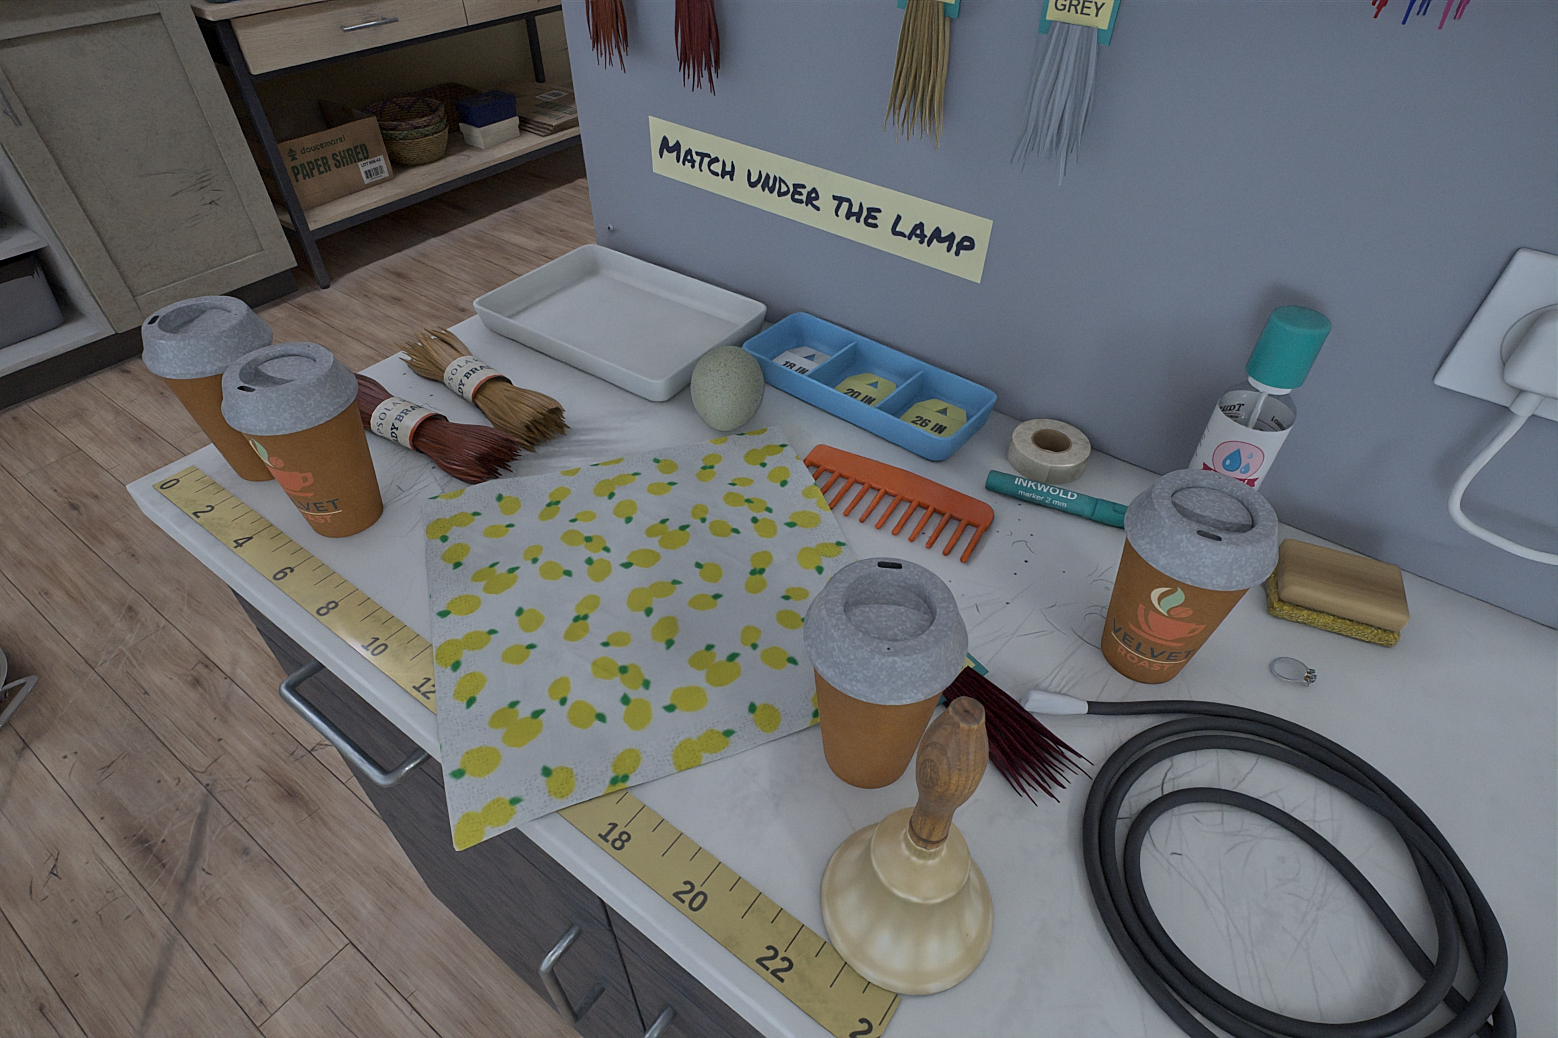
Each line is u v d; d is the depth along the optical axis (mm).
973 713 294
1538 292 440
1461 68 416
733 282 798
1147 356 595
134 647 1555
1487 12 400
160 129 2058
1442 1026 367
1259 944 391
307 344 528
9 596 1640
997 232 610
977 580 559
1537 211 429
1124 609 473
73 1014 1111
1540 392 444
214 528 579
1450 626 537
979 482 633
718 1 641
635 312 804
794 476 625
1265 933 395
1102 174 545
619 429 674
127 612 1616
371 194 2607
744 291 796
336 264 2687
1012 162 575
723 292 791
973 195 606
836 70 615
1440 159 440
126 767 1375
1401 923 392
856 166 649
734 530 583
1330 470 563
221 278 2304
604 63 742
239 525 582
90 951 1168
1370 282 490
